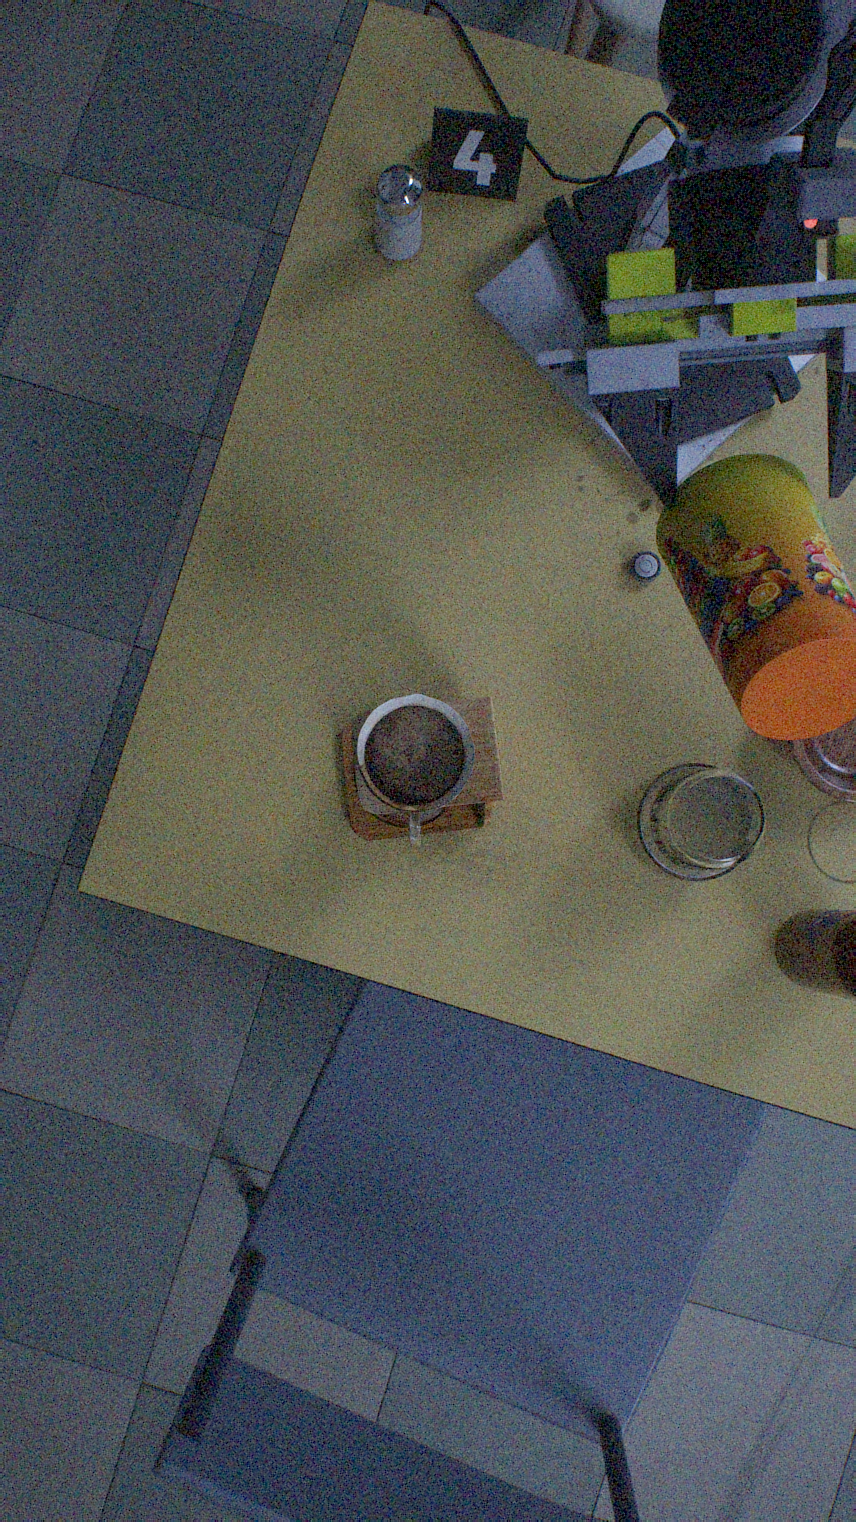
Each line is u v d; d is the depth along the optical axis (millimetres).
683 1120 1209
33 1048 1663
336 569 964
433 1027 1215
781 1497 1617
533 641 960
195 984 1672
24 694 1704
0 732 1699
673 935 941
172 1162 1652
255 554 964
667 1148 1207
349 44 1789
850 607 564
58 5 1793
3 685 1705
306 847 945
